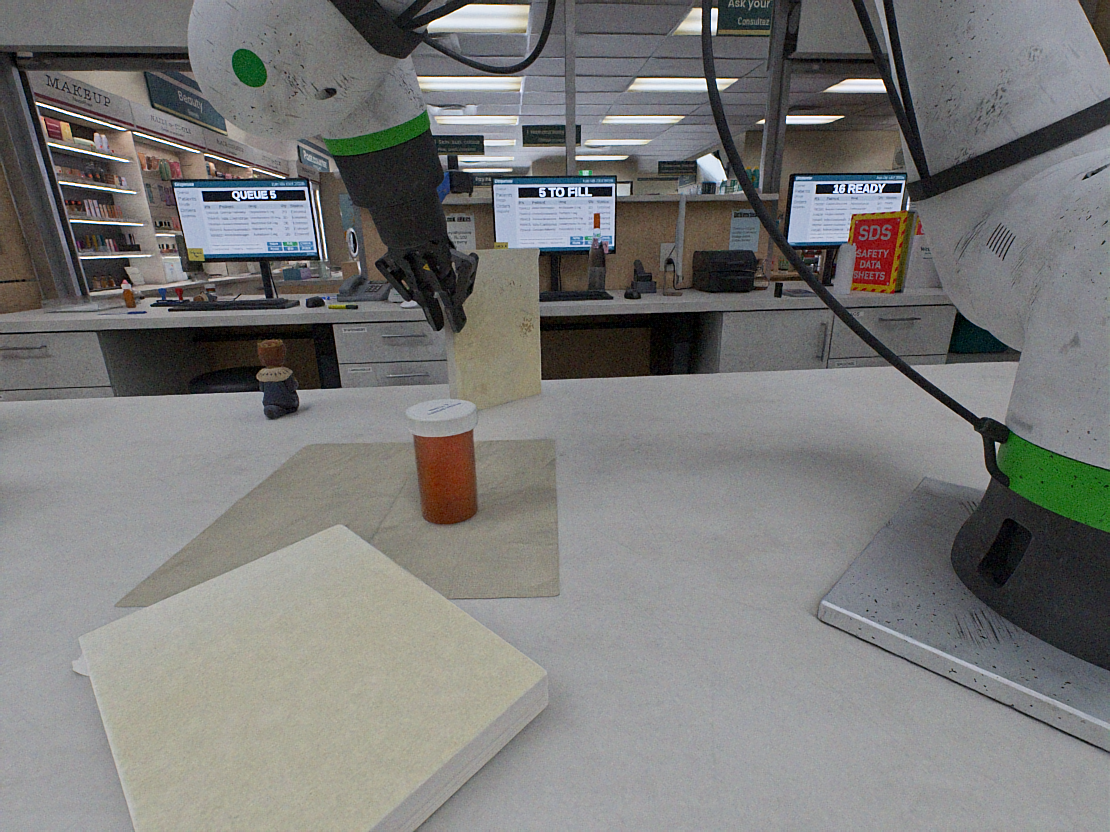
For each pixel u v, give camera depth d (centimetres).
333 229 790.8
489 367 72.2
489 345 71.4
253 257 219.5
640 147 1018.8
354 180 50.9
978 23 35.0
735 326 199.5
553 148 1011.8
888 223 207.8
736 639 30.0
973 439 58.7
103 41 197.0
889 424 63.9
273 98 34.4
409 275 61.5
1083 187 27.7
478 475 51.8
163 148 471.5
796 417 67.1
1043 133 34.6
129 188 395.1
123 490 50.3
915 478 49.5
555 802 21.5
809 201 232.5
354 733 22.2
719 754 23.3
